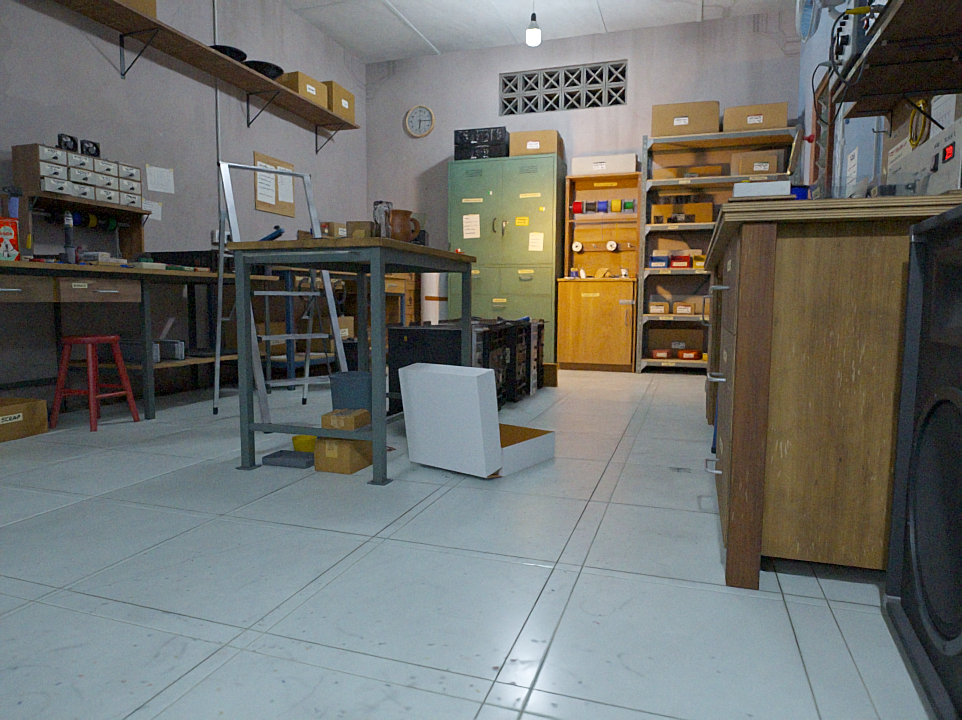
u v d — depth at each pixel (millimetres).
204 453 2540
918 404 1136
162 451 2568
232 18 4675
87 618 1217
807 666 1071
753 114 5036
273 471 2281
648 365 5909
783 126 4963
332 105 5409
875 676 1041
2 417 2696
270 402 3819
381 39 5952
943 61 1643
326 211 5975
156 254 3812
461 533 1685
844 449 1319
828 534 1343
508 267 5768
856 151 3308
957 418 930
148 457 2469
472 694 993
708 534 1685
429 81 6356
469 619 1228
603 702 974
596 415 3446
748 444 1335
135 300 3107
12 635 1151
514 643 1142
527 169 5617
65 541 1604
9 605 1264
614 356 5527
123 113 3815
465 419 2136
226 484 2116
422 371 2208
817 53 4505
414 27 5686
